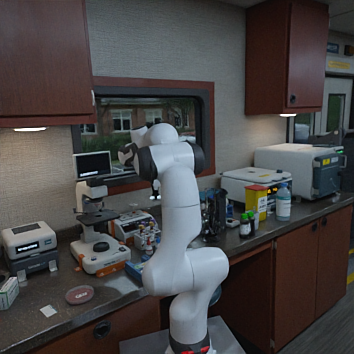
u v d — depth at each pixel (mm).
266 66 1939
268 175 1797
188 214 784
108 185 1565
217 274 819
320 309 1993
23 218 1347
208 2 1804
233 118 2079
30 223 1291
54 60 1026
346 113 3155
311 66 1978
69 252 1327
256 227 1486
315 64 2003
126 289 1026
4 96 953
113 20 1469
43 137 1349
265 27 1903
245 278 1774
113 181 1579
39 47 993
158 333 1068
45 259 1170
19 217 1336
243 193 1809
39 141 1341
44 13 990
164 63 1678
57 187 1417
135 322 1080
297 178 1919
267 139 2345
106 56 1472
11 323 888
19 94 977
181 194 779
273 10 1843
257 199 1563
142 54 1588
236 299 1866
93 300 973
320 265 1910
